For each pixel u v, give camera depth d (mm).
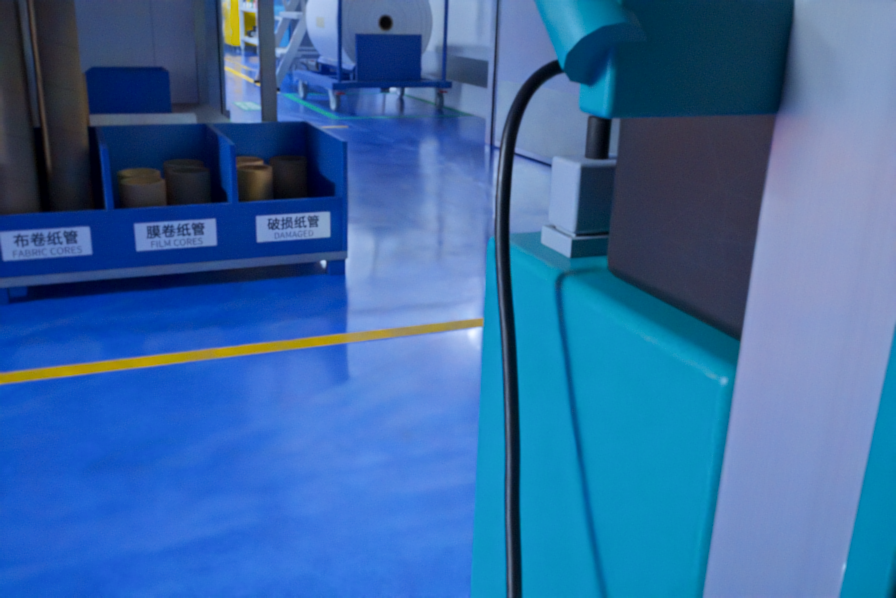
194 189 2054
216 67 3481
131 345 1669
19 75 1777
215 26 3433
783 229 313
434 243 2425
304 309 1888
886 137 270
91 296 1926
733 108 302
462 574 1036
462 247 2394
